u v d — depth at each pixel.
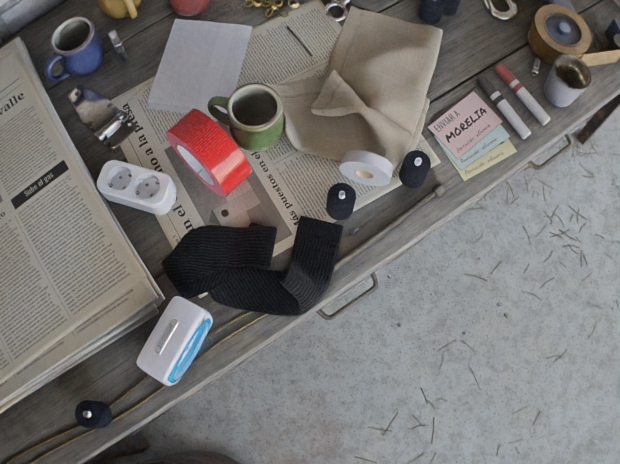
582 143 1.897
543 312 1.750
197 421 1.663
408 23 1.022
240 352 0.869
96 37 0.940
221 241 0.909
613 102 1.633
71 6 1.042
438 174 0.945
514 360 1.711
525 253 1.801
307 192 0.936
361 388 1.692
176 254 0.900
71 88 0.989
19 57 0.956
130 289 0.844
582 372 1.698
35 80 0.942
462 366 1.708
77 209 0.877
